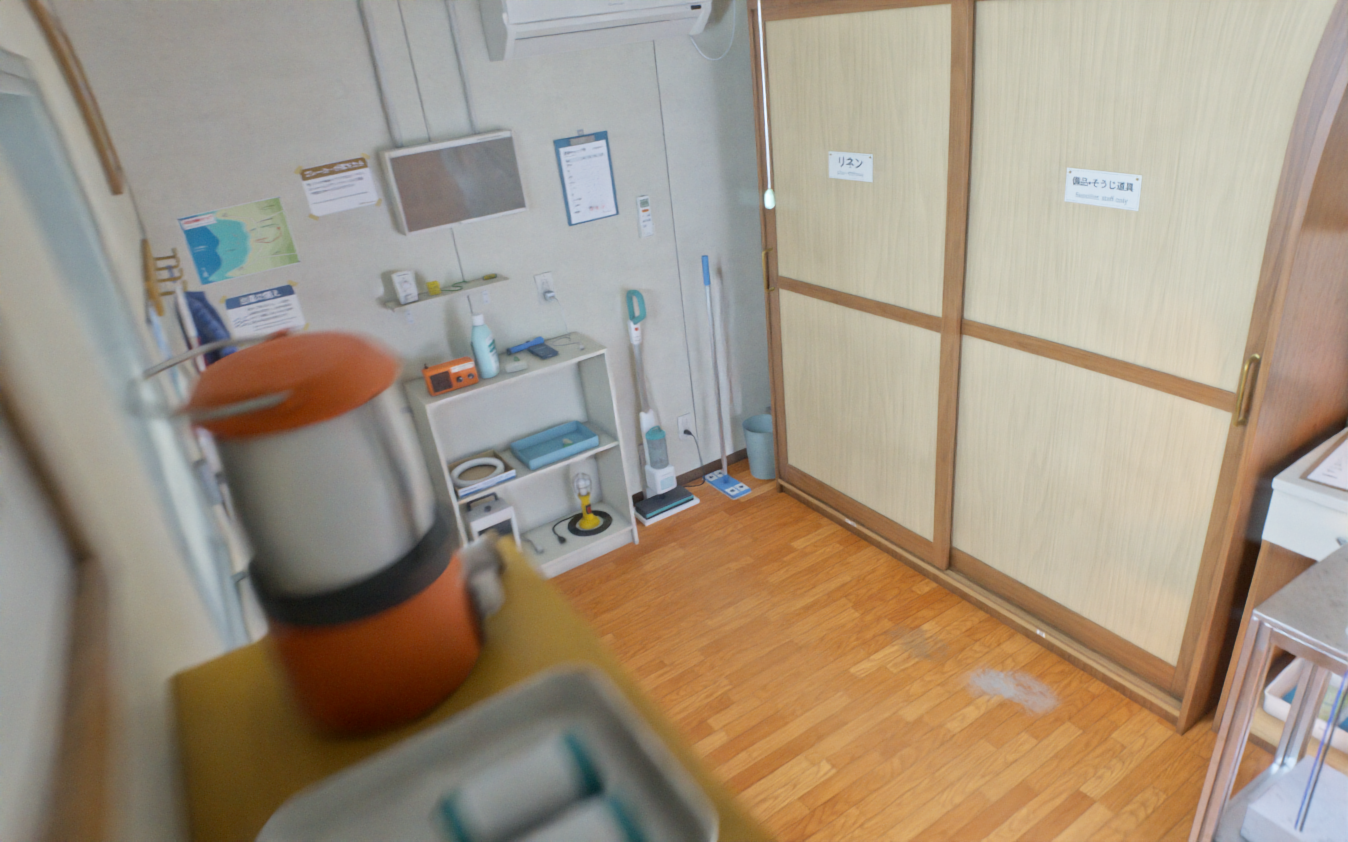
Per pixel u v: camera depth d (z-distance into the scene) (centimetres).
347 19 246.8
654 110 310.8
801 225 293.8
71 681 23.0
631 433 355.5
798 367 323.3
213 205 244.8
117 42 218.8
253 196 249.8
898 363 275.0
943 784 222.1
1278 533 190.0
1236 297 180.0
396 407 36.1
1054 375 229.1
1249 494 191.6
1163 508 213.5
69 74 139.1
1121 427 216.5
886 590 297.1
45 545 27.2
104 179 142.3
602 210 311.7
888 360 278.6
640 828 28.0
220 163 242.0
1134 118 186.0
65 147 98.8
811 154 277.5
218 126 238.4
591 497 354.9
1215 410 192.8
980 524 272.9
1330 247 170.3
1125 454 218.2
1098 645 246.3
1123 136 189.7
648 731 36.1
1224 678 228.7
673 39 305.2
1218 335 186.4
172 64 227.0
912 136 239.0
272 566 34.5
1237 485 189.0
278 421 30.9
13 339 37.8
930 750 232.7
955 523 282.8
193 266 247.4
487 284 286.8
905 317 264.4
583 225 310.8
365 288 276.5
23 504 26.5
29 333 41.5
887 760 231.4
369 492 34.0
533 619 44.0
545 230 303.4
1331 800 177.7
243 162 245.2
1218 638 213.9
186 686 42.3
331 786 33.0
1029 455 245.9
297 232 259.8
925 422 273.6
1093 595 242.8
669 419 364.2
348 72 252.1
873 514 313.2
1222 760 172.1
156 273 180.3
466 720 35.5
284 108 246.1
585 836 27.6
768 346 333.3
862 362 290.1
